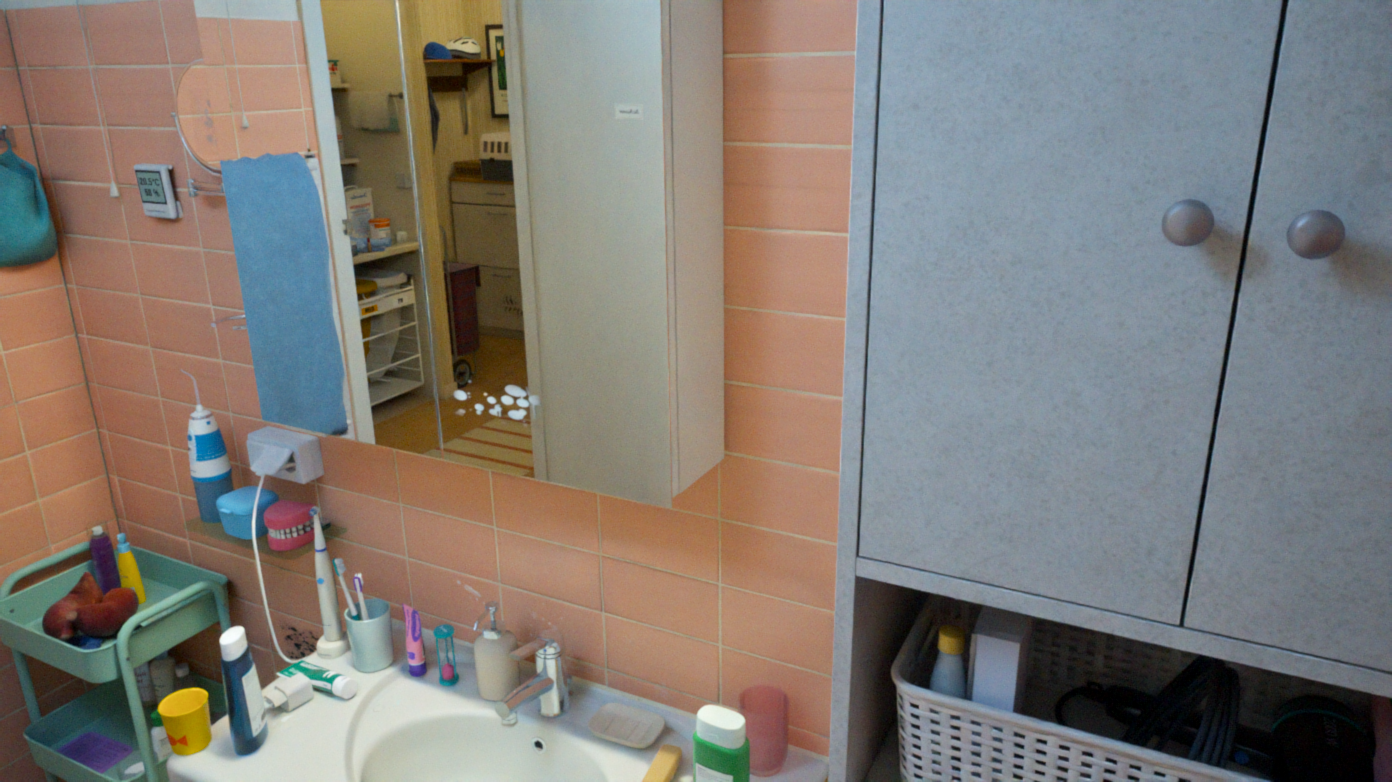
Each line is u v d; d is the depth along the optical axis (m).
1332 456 0.657
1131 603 0.749
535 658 1.495
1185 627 0.739
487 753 1.541
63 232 1.890
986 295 0.733
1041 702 1.096
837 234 1.164
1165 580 0.732
